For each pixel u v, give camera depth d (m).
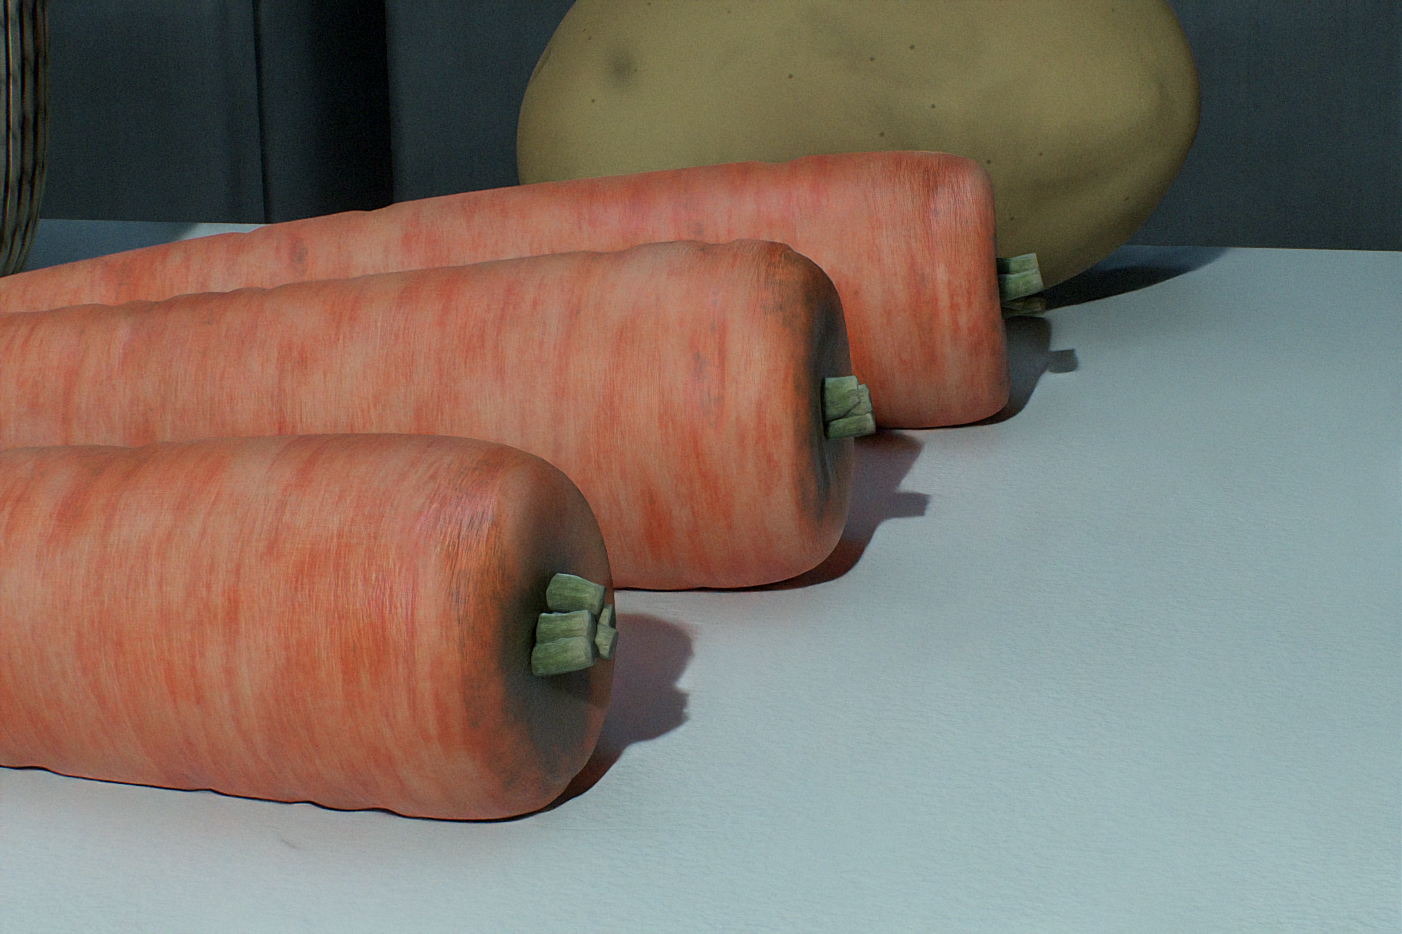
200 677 0.301
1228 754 0.319
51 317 0.378
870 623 0.357
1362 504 0.393
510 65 1.909
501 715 0.297
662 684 0.340
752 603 0.364
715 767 0.319
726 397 0.351
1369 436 0.420
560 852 0.300
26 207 0.482
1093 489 0.401
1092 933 0.282
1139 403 0.436
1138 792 0.311
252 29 1.816
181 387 0.366
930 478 0.406
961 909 0.287
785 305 0.355
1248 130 1.840
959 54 0.454
